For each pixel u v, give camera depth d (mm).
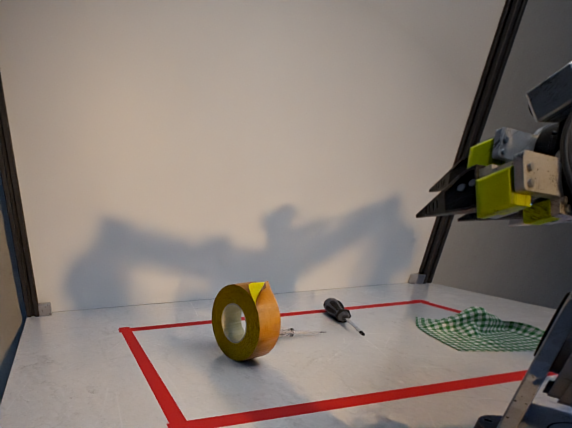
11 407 463
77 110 707
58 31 649
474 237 1187
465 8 787
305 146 837
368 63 790
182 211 837
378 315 787
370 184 915
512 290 1341
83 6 642
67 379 534
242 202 860
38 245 798
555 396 187
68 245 812
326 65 773
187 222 851
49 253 810
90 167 755
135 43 682
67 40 657
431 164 930
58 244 806
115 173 770
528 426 201
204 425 416
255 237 906
